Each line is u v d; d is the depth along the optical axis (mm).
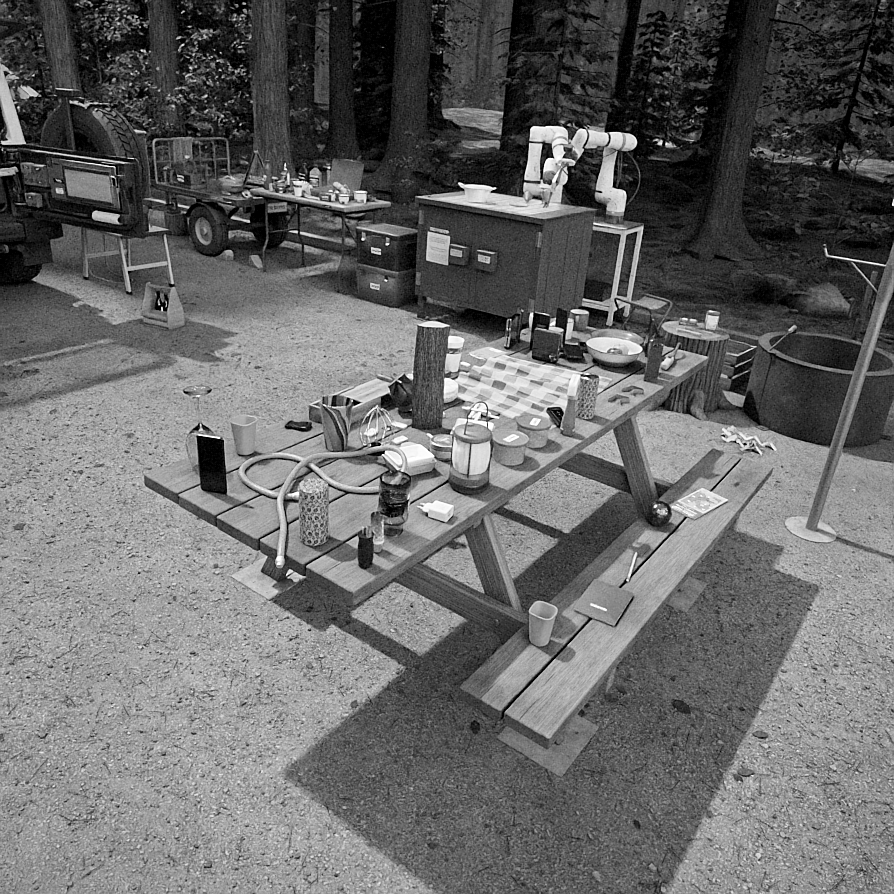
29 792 1938
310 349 5234
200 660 2420
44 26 11035
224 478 1885
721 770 2155
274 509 1857
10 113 5279
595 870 1851
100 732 2133
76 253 7367
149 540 3011
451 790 2036
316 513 1687
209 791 1982
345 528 1800
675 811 2020
